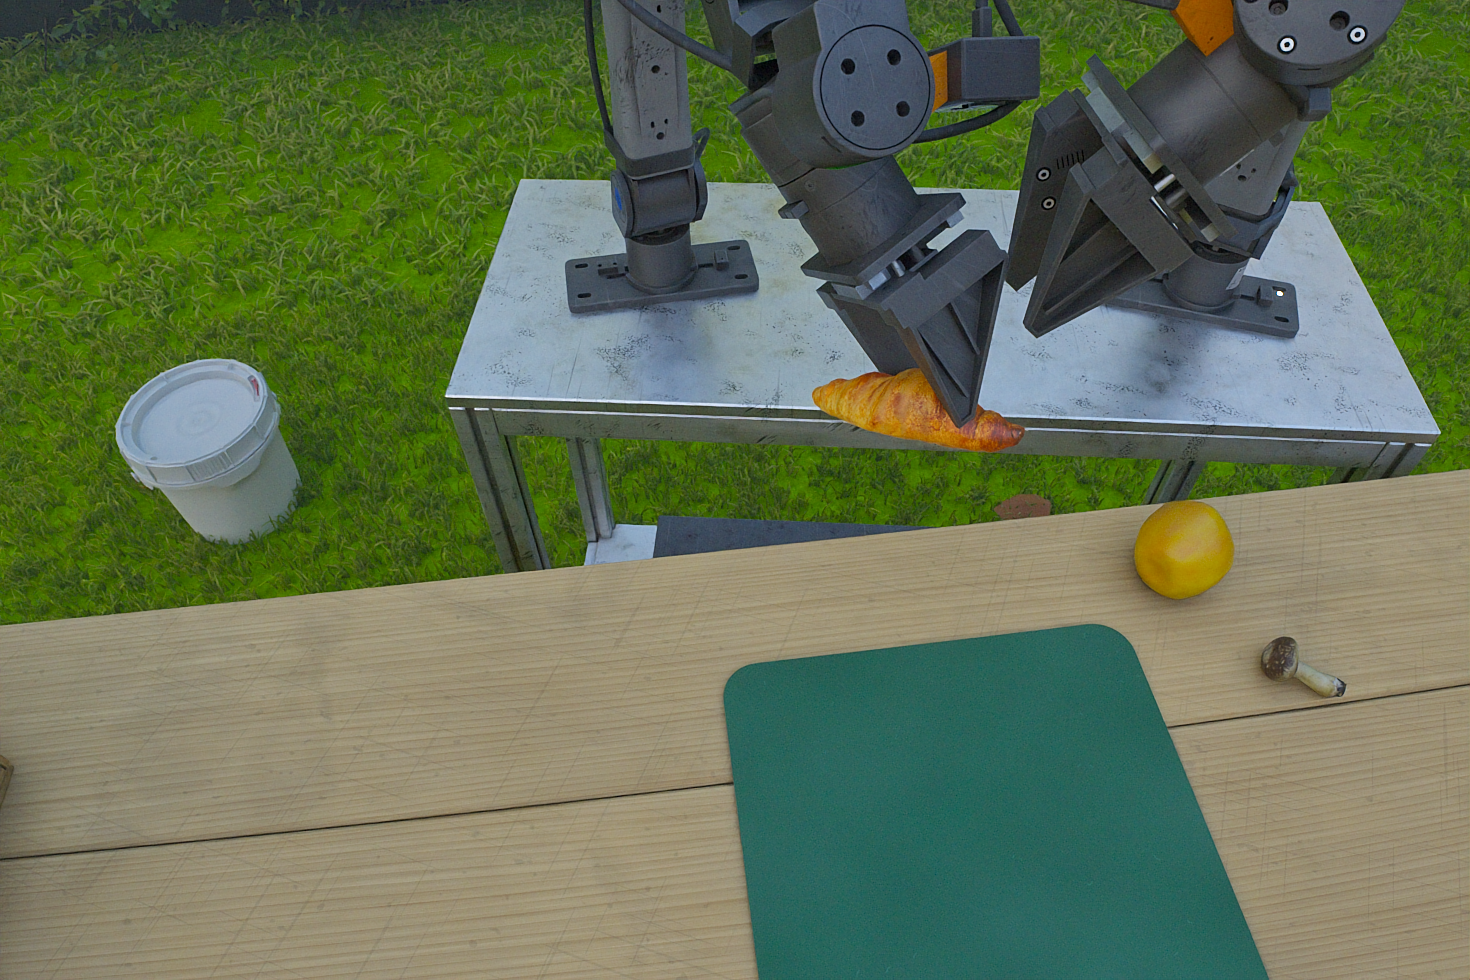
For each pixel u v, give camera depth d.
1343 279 0.979
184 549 1.738
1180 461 1.347
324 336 2.115
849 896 0.631
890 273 0.529
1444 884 0.626
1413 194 2.349
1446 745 0.687
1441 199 2.370
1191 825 0.654
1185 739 0.697
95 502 1.841
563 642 0.759
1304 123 0.725
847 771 0.685
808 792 0.676
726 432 0.914
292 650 0.759
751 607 0.776
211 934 0.625
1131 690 0.719
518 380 0.909
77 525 1.789
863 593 0.782
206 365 1.727
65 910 0.635
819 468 1.837
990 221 1.047
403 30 2.993
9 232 2.365
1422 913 0.615
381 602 0.786
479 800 0.681
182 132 2.626
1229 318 0.929
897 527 1.455
